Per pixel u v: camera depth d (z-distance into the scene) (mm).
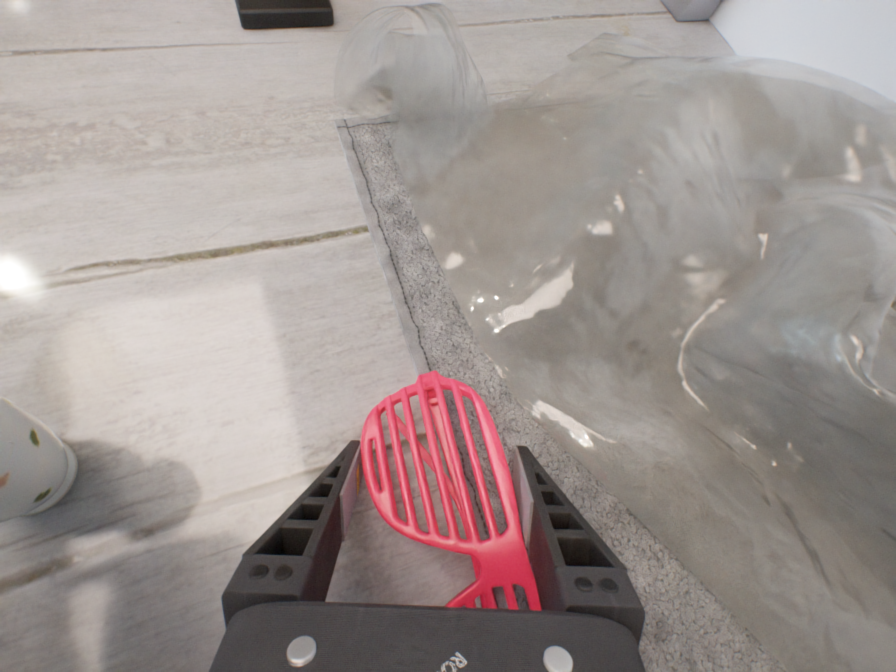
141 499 177
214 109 263
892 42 292
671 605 191
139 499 177
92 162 234
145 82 262
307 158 260
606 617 111
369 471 175
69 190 226
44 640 155
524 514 160
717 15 393
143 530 173
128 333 202
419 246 243
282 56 290
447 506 167
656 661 181
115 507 174
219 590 169
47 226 216
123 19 279
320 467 193
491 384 218
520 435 210
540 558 138
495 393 216
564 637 94
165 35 280
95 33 271
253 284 222
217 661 91
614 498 205
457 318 229
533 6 362
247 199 241
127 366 196
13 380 186
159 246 222
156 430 188
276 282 225
